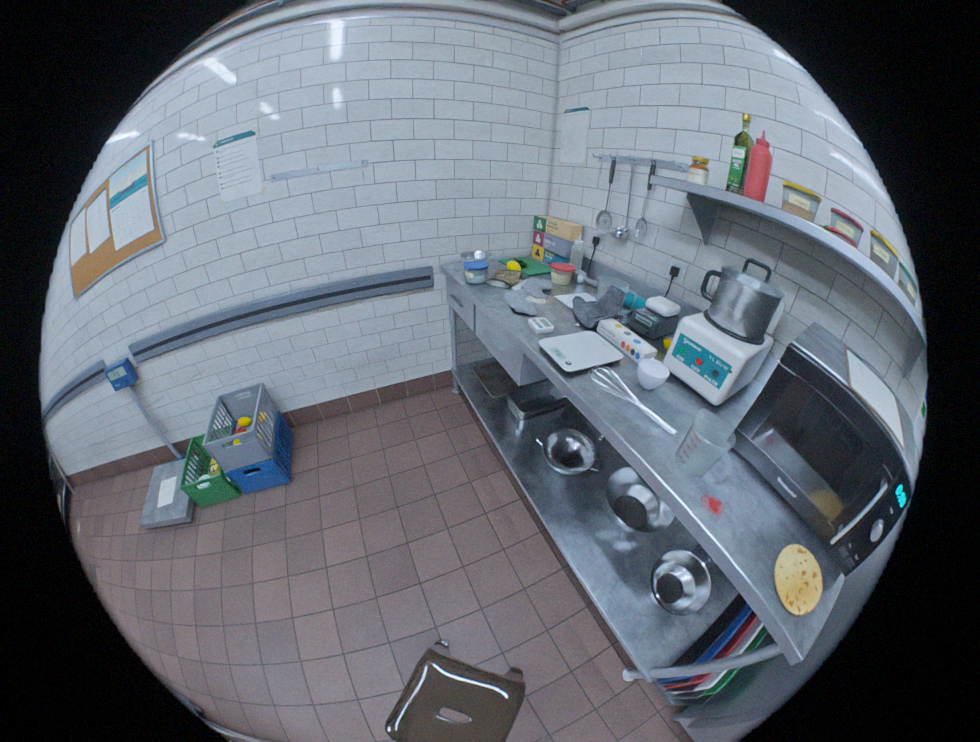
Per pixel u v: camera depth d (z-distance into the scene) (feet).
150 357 3.321
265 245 3.599
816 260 1.626
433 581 3.546
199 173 2.463
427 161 3.924
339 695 2.134
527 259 5.338
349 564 3.625
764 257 2.164
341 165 3.445
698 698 1.569
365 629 2.926
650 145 2.885
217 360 4.134
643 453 1.829
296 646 2.540
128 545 2.600
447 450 5.414
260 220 3.358
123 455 3.682
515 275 4.266
